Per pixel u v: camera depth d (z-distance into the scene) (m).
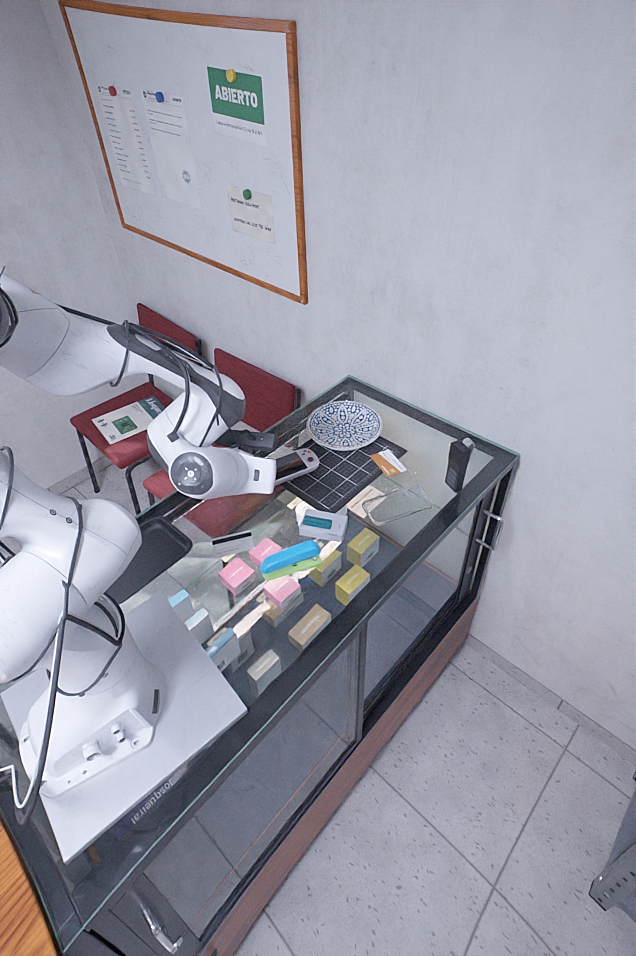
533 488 1.419
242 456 0.984
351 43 1.156
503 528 1.569
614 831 1.593
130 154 1.871
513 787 1.670
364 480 1.301
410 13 1.050
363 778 1.699
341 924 1.462
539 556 1.529
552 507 1.409
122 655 0.791
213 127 1.537
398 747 1.760
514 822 1.606
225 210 1.679
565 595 1.539
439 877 1.522
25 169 1.958
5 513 0.618
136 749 0.860
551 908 1.482
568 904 1.488
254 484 0.987
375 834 1.594
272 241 1.602
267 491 0.989
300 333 1.748
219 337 2.103
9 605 0.622
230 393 0.897
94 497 2.626
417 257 1.302
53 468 2.562
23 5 1.795
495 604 1.774
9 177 1.934
